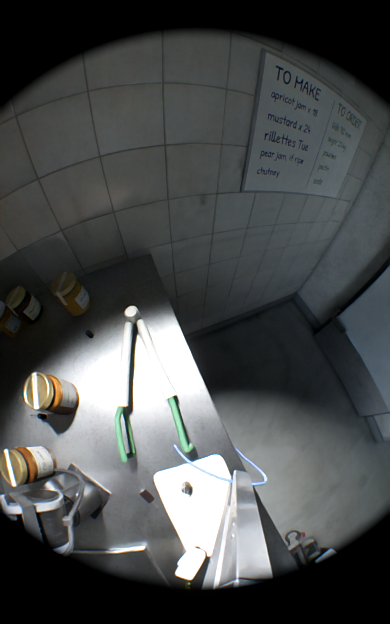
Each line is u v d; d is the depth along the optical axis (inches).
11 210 9.38
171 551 5.02
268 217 24.34
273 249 31.93
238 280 35.93
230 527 2.09
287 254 35.21
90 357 13.48
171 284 28.74
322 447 32.51
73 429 9.93
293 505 23.88
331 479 26.37
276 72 6.47
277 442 34.90
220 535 2.13
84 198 12.83
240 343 50.71
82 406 11.10
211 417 11.45
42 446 8.21
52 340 13.99
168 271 26.03
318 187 21.09
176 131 11.03
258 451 33.90
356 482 23.69
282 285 47.52
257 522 2.05
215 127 11.55
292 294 57.32
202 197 18.14
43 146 7.19
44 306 16.13
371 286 28.63
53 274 17.32
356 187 23.68
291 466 30.69
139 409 11.52
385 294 25.51
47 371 12.25
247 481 3.70
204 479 8.71
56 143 7.62
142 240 19.87
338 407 38.54
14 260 13.01
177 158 13.38
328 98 8.41
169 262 24.65
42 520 2.60
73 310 14.78
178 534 6.02
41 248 14.12
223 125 11.59
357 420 35.22
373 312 29.47
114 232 17.38
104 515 6.29
